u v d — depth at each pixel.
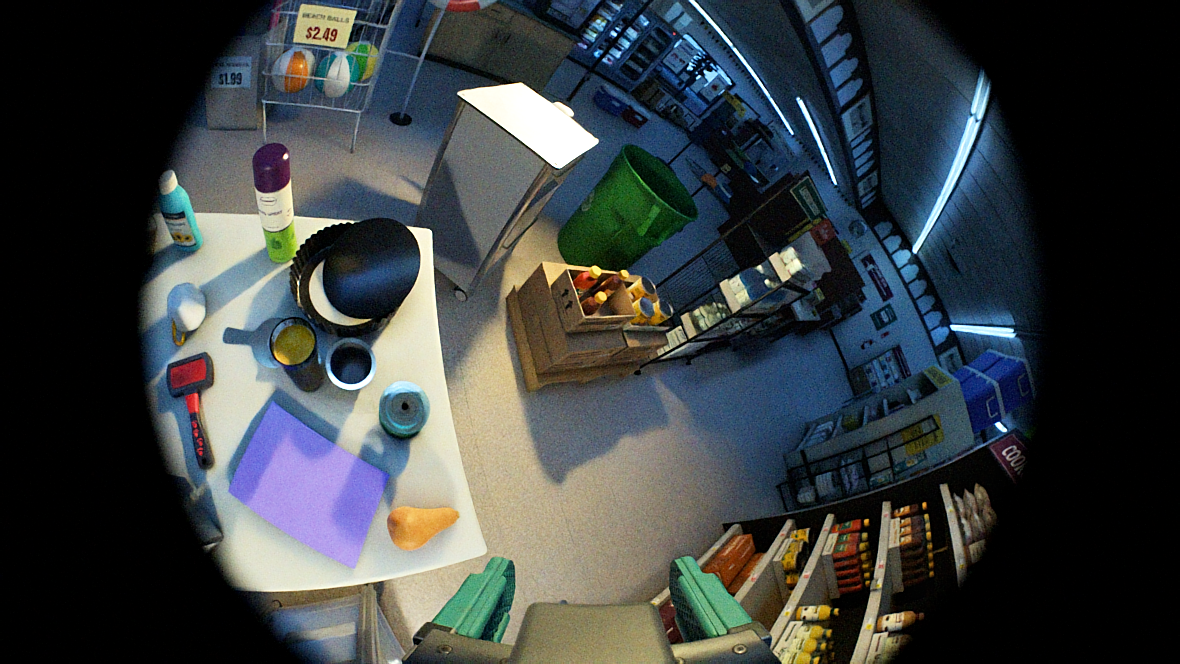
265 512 0.227
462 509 0.438
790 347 4.389
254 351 0.321
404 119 1.760
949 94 1.330
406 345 0.520
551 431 1.417
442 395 0.520
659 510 1.529
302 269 0.432
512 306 1.569
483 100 0.847
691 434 1.996
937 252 4.274
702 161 7.430
